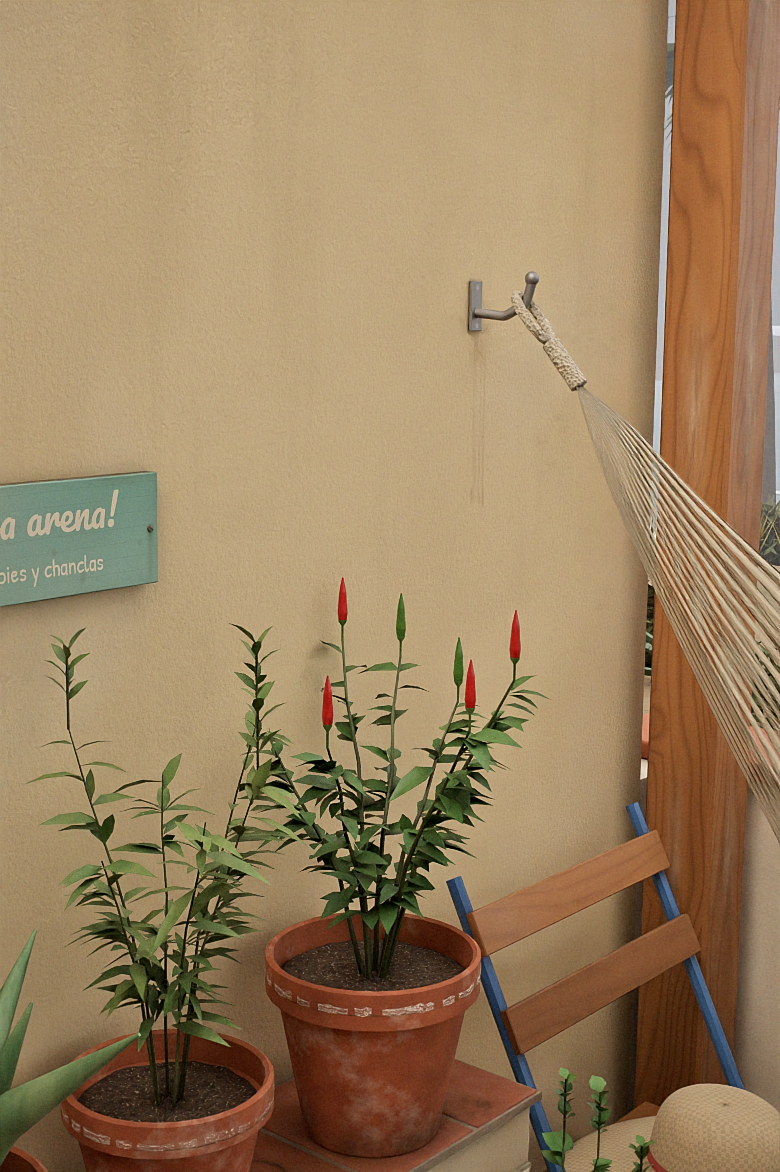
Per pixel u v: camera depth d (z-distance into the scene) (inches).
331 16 67.94
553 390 83.54
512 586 82.74
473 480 79.19
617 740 92.42
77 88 58.38
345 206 69.95
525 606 83.84
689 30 85.21
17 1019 61.20
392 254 72.67
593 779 90.91
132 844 61.36
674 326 87.91
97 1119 56.78
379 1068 64.98
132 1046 63.24
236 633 67.85
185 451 64.47
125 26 59.71
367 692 74.85
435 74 73.51
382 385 73.18
